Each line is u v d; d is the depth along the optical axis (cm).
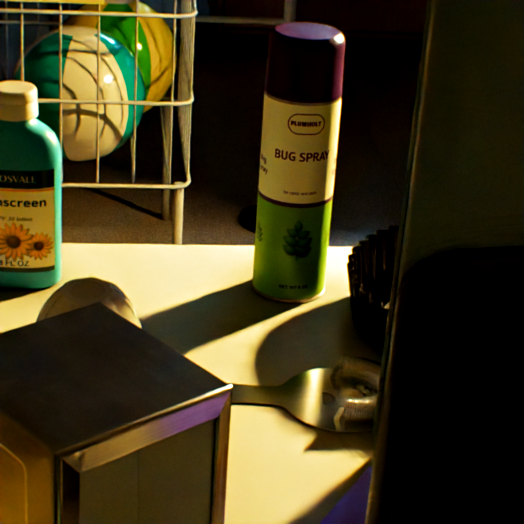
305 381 102.1
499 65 18.3
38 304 111.6
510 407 16.0
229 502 87.2
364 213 328.5
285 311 113.2
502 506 15.5
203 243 305.8
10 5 494.9
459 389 16.4
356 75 438.4
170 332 108.4
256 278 115.6
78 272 117.7
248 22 297.7
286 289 114.0
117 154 356.2
